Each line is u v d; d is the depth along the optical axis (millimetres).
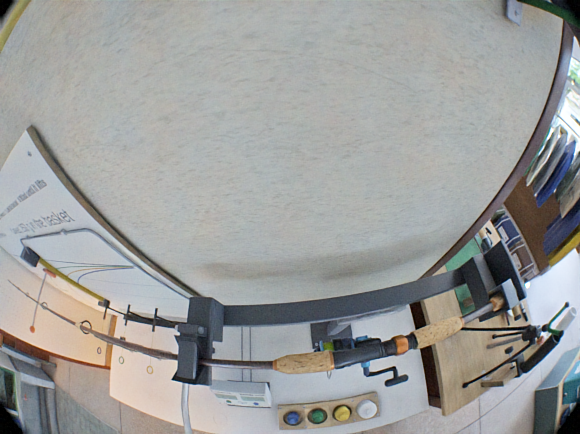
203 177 175
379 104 131
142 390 448
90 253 253
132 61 86
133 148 140
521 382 485
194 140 145
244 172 176
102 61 77
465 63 93
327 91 124
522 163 165
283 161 170
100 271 318
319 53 103
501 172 186
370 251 317
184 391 153
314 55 104
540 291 918
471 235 321
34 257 257
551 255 721
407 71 109
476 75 98
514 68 78
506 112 117
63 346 525
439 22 74
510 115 118
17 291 321
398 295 277
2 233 186
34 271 443
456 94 116
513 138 140
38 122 83
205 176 175
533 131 124
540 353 152
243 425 406
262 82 117
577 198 405
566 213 535
